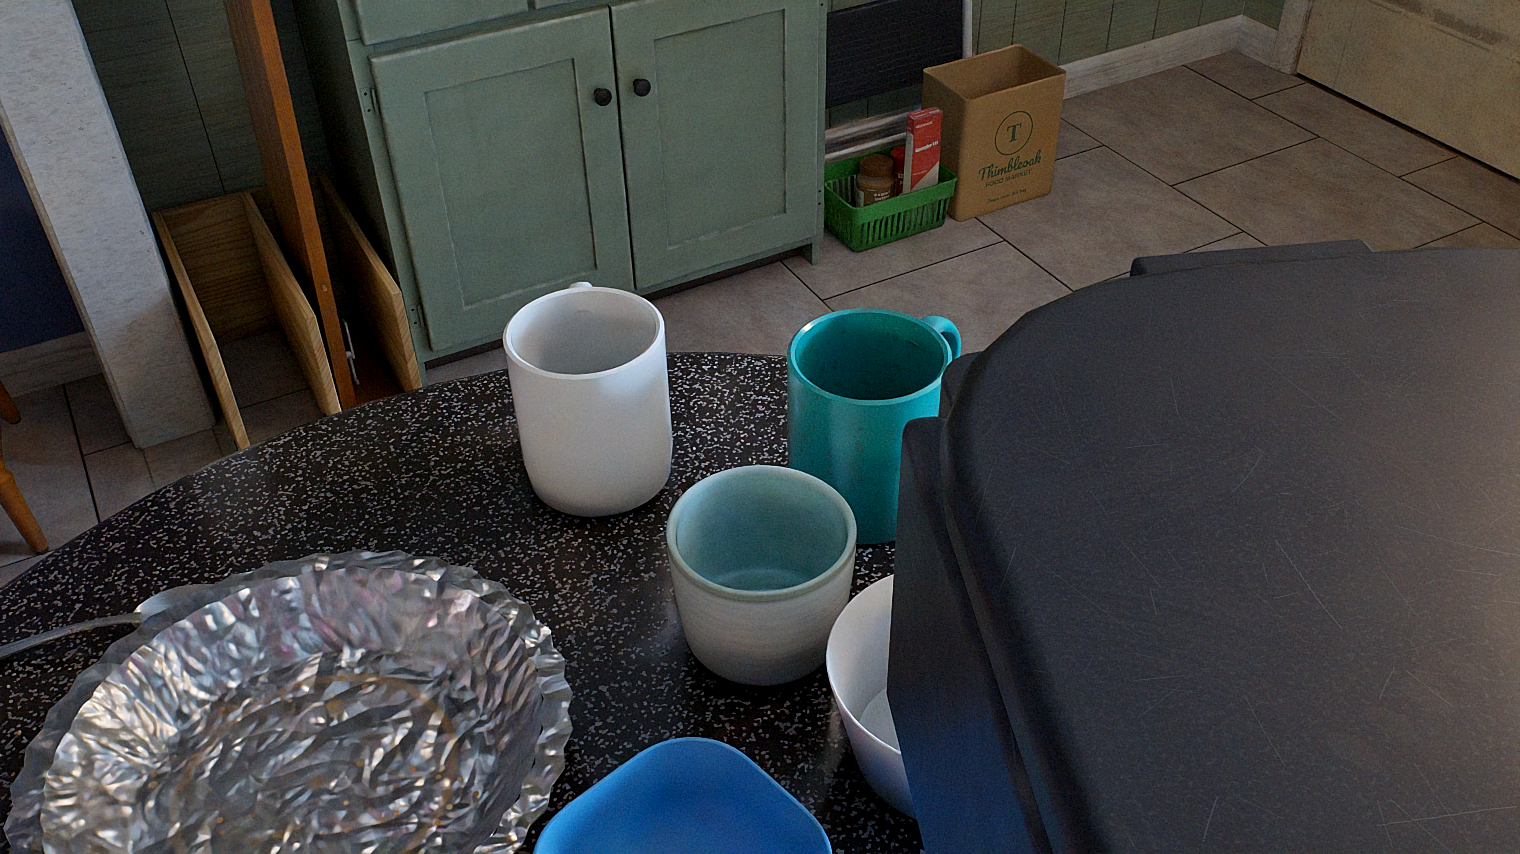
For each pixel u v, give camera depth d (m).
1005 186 3.031
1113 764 0.213
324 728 0.621
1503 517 0.255
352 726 0.622
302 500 0.744
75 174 2.140
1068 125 3.369
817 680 0.640
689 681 0.641
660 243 2.616
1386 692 0.223
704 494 0.643
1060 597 0.241
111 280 2.259
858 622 0.606
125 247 2.240
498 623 0.632
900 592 0.334
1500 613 0.236
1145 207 3.058
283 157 2.200
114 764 0.594
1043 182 3.081
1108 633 0.234
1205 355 0.295
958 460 0.272
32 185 2.125
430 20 2.157
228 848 0.574
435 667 0.648
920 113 2.835
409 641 0.654
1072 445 0.273
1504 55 3.036
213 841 0.577
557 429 0.689
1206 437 0.274
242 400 2.562
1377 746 0.215
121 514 0.738
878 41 2.977
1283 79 3.544
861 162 2.964
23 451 2.455
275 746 0.614
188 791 0.596
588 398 0.674
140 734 0.609
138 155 2.456
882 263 2.898
